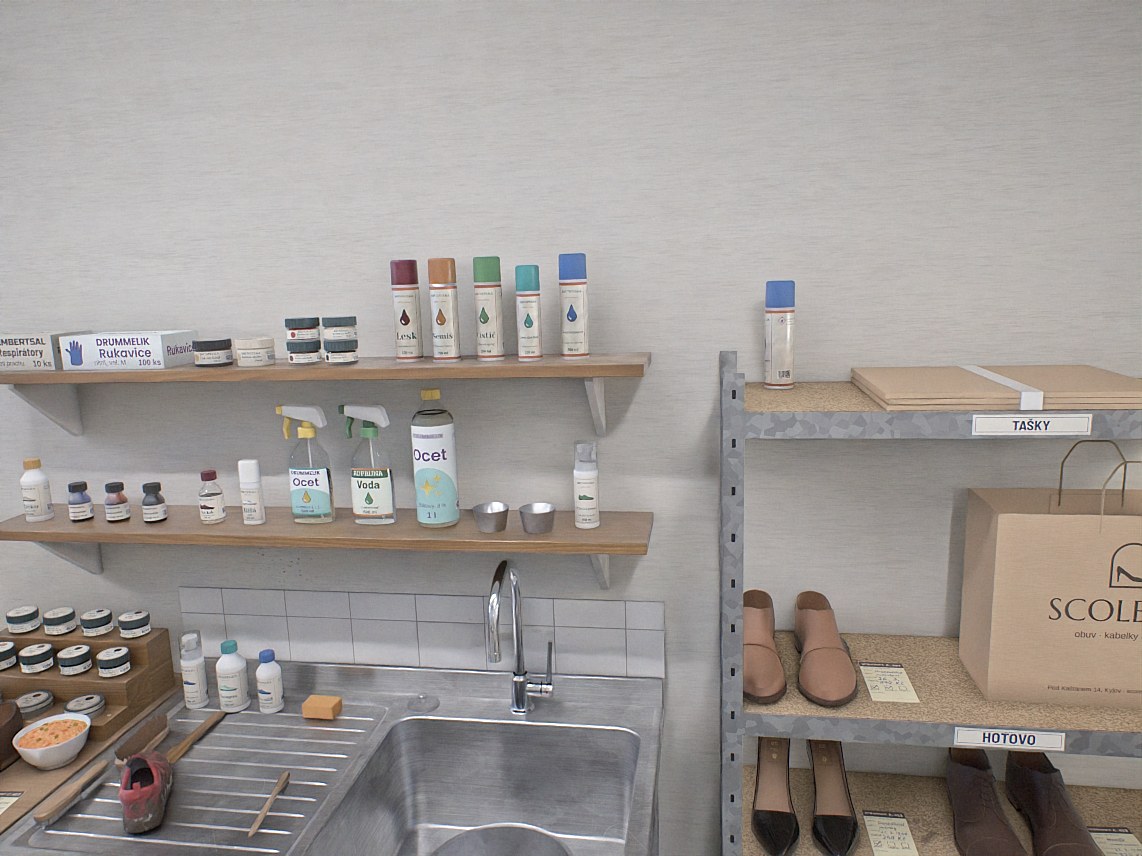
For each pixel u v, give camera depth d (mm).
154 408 1821
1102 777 1641
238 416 1792
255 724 1743
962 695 1408
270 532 1631
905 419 1251
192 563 1879
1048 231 1474
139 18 1663
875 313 1546
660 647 1729
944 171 1483
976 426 1235
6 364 1679
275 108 1653
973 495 1457
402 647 1825
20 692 1799
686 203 1563
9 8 1702
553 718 1717
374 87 1615
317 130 1648
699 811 1794
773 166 1527
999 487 1569
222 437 1808
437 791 1761
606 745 1685
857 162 1503
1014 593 1350
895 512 1609
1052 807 1465
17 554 1949
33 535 1695
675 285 1594
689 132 1539
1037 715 1340
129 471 1860
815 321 1566
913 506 1601
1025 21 1419
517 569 1670
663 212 1573
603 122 1559
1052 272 1486
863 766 1716
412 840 1729
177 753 1636
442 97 1598
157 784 1428
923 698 1403
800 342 1577
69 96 1717
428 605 1796
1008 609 1356
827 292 1553
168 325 1778
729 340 1598
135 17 1664
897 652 1569
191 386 1797
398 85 1607
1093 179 1448
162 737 1692
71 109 1722
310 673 1865
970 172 1476
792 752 1735
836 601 1660
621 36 1526
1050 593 1341
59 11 1687
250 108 1661
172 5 1648
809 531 1642
